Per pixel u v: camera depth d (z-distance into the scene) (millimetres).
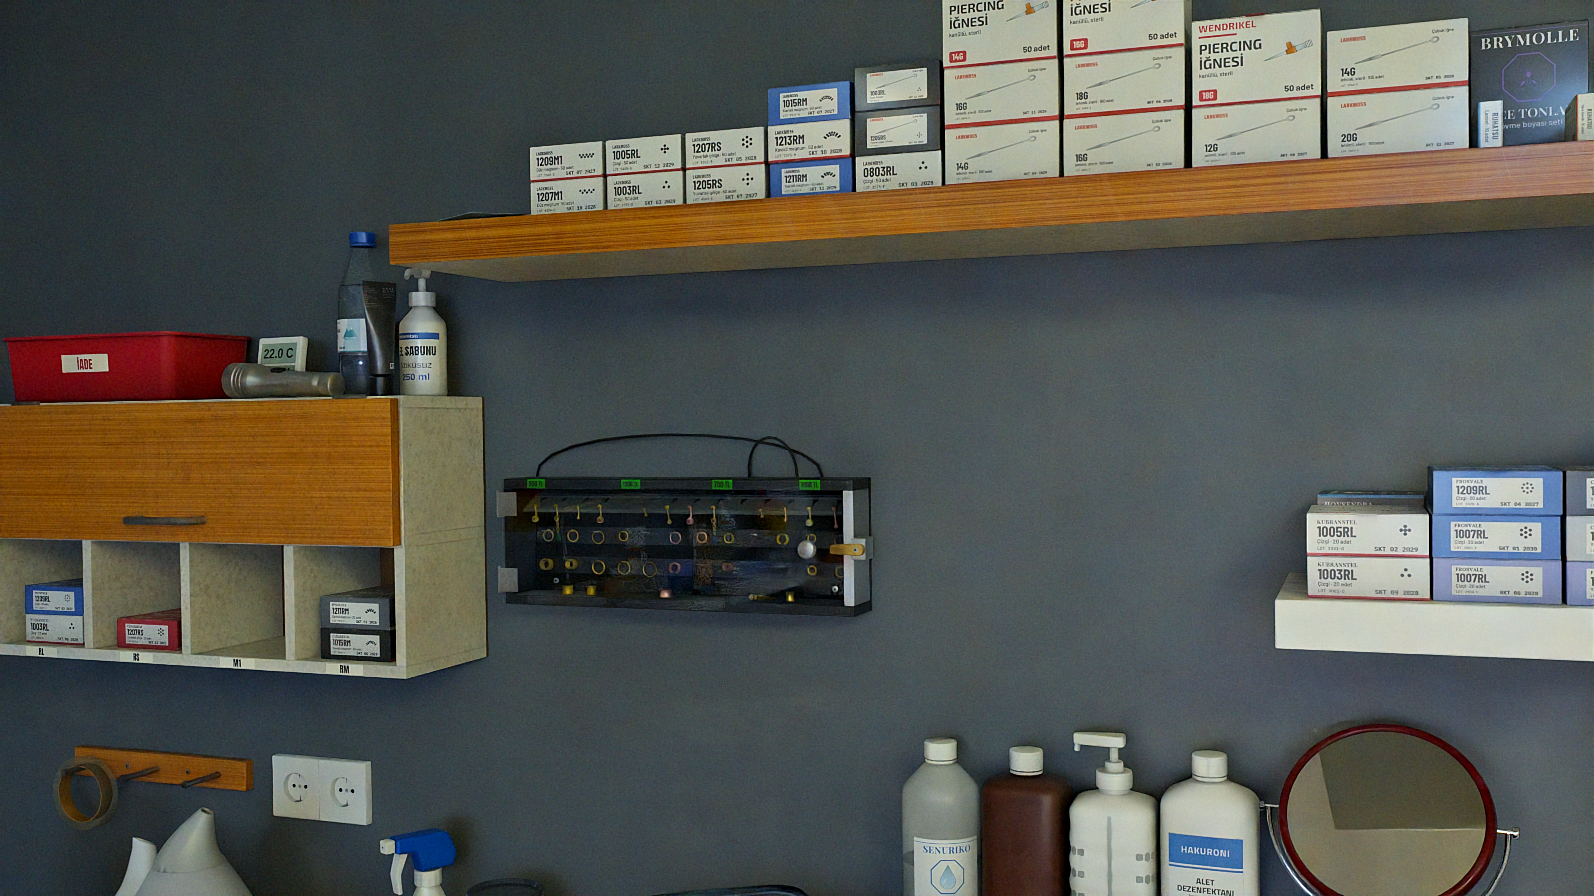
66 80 2084
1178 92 1333
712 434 1740
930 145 1416
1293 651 1513
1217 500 1537
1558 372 1421
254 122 1968
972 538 1631
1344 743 1416
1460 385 1452
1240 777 1535
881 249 1532
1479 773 1351
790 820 1716
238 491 1756
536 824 1838
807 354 1695
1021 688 1615
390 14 1888
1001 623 1621
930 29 1635
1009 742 1621
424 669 1731
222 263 1993
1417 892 1309
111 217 2060
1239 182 1296
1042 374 1599
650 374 1767
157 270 2033
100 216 2067
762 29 1706
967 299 1627
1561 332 1419
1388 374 1475
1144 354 1560
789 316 1702
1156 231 1412
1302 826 1384
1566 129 1275
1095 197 1341
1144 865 1456
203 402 1772
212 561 1846
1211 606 1541
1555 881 1432
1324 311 1495
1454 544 1262
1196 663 1548
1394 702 1480
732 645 1737
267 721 1983
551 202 1565
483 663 1860
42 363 1899
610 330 1785
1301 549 1508
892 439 1661
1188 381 1544
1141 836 1457
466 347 1858
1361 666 1490
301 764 1951
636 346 1773
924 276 1644
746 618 1730
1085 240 1476
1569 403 1418
